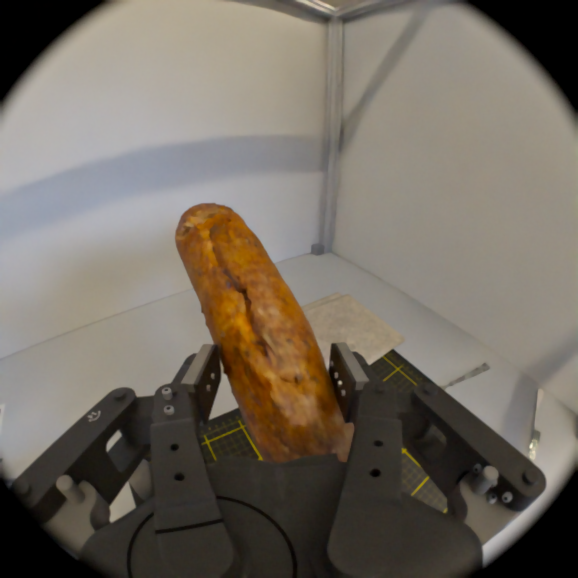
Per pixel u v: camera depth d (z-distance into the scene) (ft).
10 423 0.608
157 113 1.055
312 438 0.285
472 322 1.320
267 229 1.941
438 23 0.653
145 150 1.138
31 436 0.616
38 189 0.821
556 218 0.679
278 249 2.106
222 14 0.833
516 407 0.830
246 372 0.339
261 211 1.828
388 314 1.560
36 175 0.776
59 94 0.625
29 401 0.772
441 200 1.281
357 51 1.219
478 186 1.035
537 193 0.736
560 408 0.707
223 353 0.377
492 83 0.658
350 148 1.732
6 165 0.604
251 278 0.403
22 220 0.820
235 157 1.493
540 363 0.895
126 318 1.472
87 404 0.882
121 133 0.996
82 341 1.242
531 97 0.516
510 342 1.085
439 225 1.356
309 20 1.096
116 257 1.338
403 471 0.706
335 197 2.055
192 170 1.376
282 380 0.327
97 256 1.252
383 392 0.241
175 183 1.356
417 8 0.667
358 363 0.314
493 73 0.616
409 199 1.482
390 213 1.661
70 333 1.288
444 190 1.237
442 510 0.527
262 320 0.365
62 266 1.115
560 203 0.632
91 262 1.240
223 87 1.173
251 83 1.246
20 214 0.796
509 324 1.078
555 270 0.754
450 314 1.464
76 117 0.773
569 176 0.532
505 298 1.077
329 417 0.307
